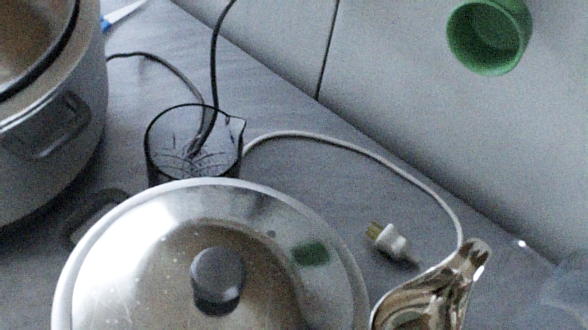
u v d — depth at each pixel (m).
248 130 0.978
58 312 0.633
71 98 0.734
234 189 0.697
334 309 0.637
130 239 0.647
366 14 0.877
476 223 0.938
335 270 0.661
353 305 0.667
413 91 0.908
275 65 1.052
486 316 0.869
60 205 0.887
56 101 0.731
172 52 1.037
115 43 1.034
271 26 1.003
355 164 0.967
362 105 0.986
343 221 0.918
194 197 0.682
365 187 0.949
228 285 0.583
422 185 0.954
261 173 0.943
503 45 0.722
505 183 0.906
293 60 1.019
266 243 0.646
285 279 0.629
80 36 0.750
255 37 1.041
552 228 0.903
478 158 0.909
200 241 0.639
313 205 0.926
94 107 0.821
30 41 0.711
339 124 1.000
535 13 0.730
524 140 0.843
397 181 0.960
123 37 1.042
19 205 0.794
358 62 0.938
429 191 0.950
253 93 1.013
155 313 0.600
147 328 0.594
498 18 0.709
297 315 0.616
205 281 0.583
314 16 0.936
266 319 0.607
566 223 0.883
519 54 0.672
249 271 0.627
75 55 0.736
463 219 0.939
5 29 0.706
